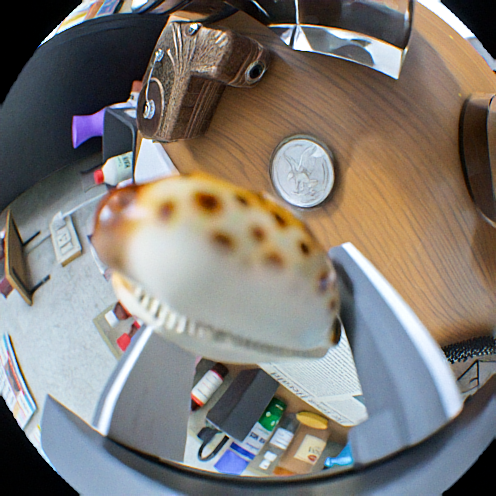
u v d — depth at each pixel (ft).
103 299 1.232
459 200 0.208
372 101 0.234
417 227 0.286
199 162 0.509
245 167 0.440
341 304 0.179
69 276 1.128
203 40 0.197
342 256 0.182
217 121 0.416
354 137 0.286
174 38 0.210
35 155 0.646
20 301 0.590
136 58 1.000
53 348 0.698
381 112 0.235
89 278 1.248
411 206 0.279
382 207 0.315
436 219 0.255
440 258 0.274
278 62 0.275
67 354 0.772
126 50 0.815
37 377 0.393
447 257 0.262
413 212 0.281
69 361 0.752
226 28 0.176
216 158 0.472
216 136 0.439
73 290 1.094
